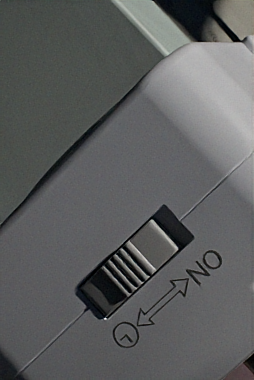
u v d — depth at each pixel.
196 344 0.145
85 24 0.289
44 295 0.152
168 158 0.142
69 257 0.150
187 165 0.142
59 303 0.151
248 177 0.139
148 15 0.295
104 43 0.290
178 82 0.141
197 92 0.141
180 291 0.145
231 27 0.405
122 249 0.145
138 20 0.286
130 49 0.290
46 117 0.306
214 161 0.140
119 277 0.146
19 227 0.151
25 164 0.316
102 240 0.147
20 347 0.154
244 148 0.140
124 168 0.145
